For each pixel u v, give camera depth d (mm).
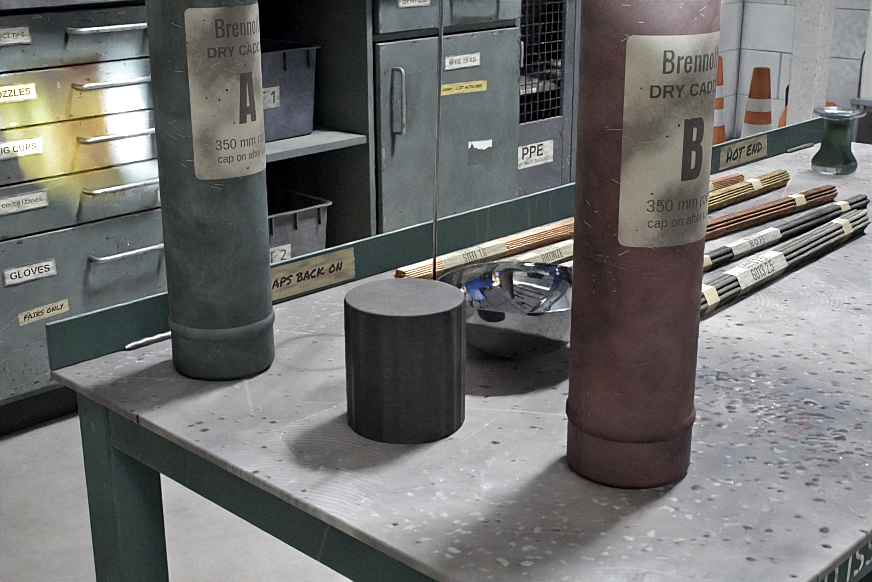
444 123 3176
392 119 3037
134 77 2484
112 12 2416
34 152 2359
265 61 2867
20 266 2391
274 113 2930
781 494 582
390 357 622
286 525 612
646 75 522
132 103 2494
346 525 557
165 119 675
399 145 3074
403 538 544
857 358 751
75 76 2389
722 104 4774
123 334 766
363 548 570
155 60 669
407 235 933
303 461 618
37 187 2382
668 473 586
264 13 3200
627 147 534
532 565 521
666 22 515
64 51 2360
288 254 3039
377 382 629
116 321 761
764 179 1159
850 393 698
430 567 521
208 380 719
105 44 2420
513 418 667
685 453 593
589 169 550
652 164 534
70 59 2373
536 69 4126
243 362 717
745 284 858
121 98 2473
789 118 3987
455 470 607
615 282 555
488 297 796
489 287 797
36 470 2372
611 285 556
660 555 529
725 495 581
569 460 606
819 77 3912
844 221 993
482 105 3267
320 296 870
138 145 2526
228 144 675
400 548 535
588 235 559
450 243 971
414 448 631
